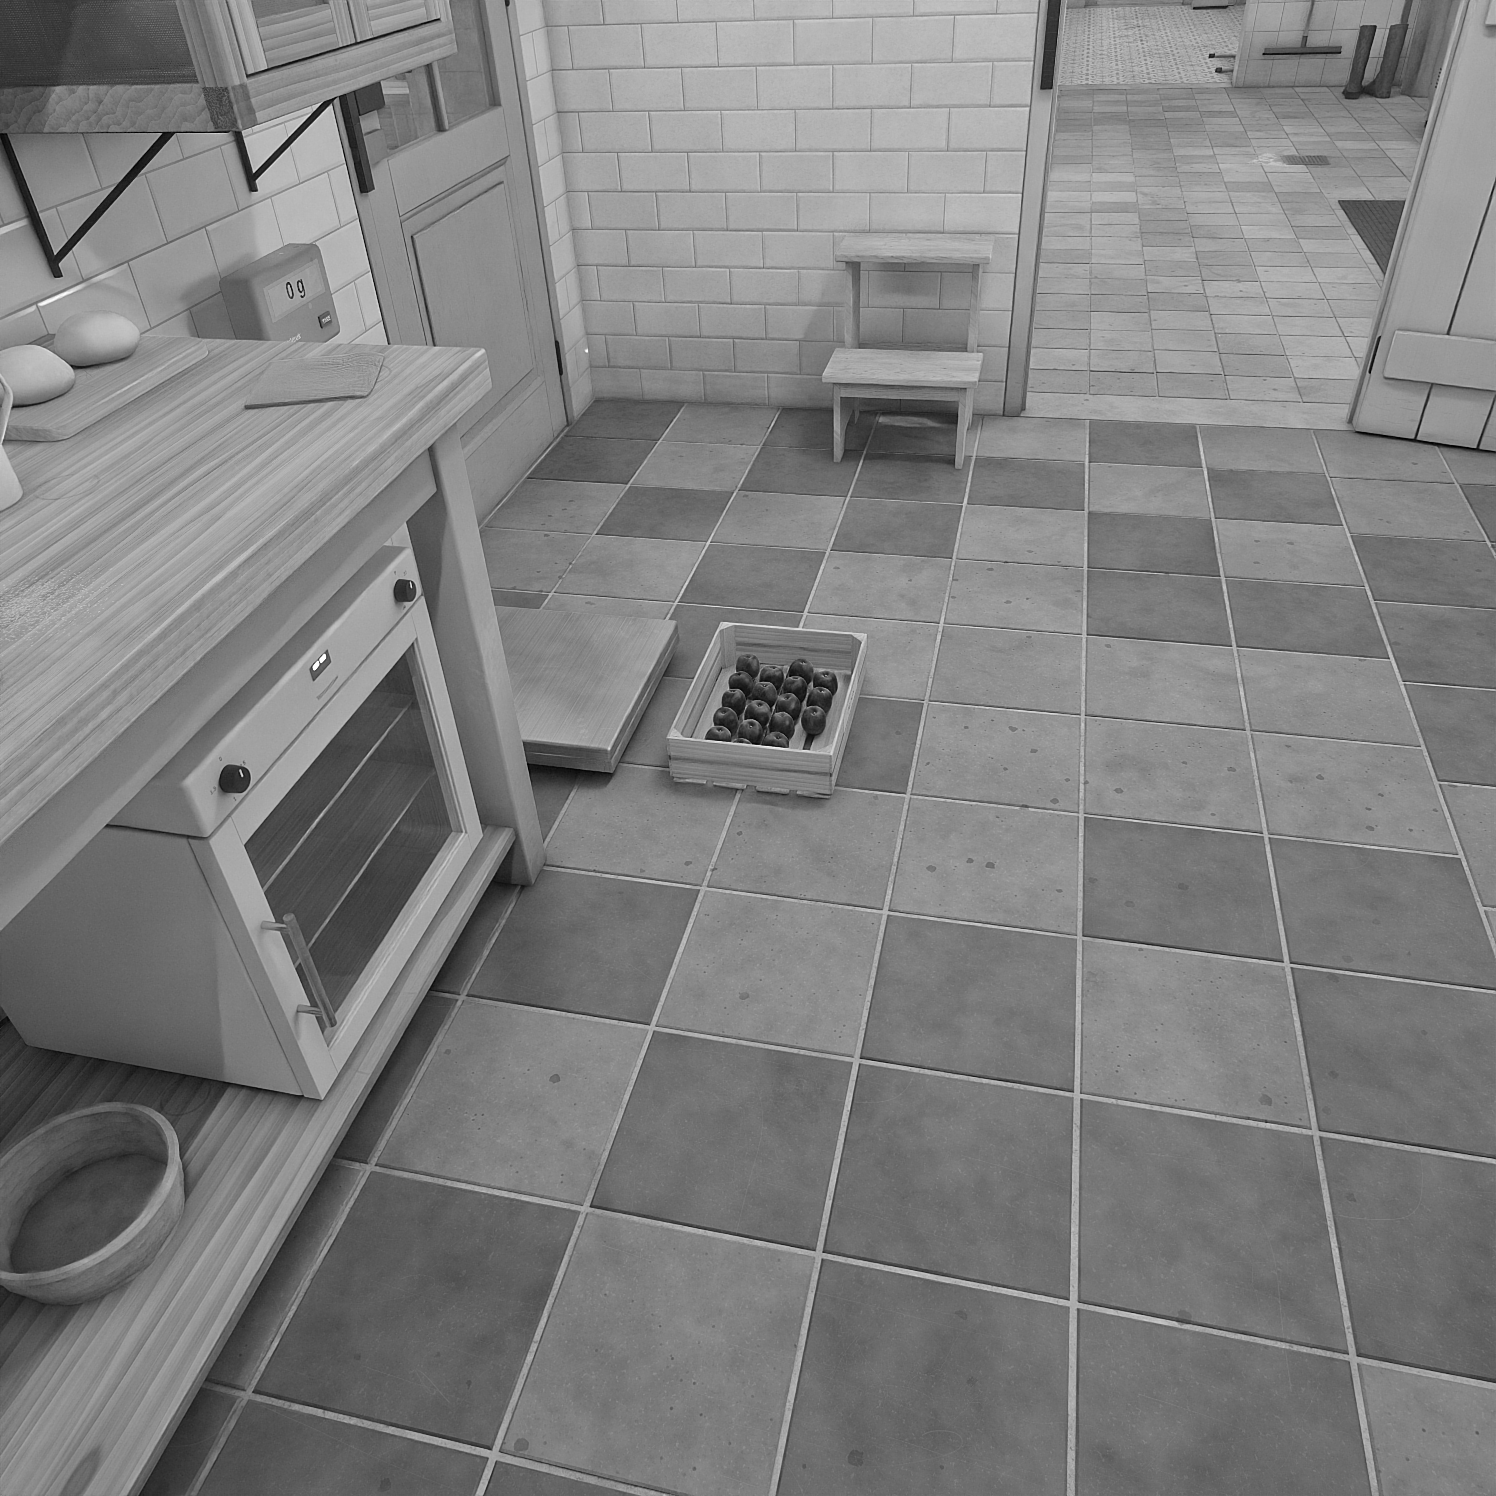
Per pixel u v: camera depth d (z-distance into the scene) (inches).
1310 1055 63.59
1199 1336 52.10
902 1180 58.88
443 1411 51.13
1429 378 119.37
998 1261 55.31
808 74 118.43
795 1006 67.98
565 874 77.70
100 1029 58.22
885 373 120.11
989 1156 59.71
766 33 117.09
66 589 40.82
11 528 44.92
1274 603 100.22
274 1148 56.06
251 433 51.41
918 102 117.71
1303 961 68.83
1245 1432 48.92
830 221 126.45
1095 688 91.56
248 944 50.80
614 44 120.81
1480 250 111.97
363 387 54.75
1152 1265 54.79
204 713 44.06
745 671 92.91
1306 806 79.57
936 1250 55.88
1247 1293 53.54
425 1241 57.48
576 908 75.14
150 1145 55.31
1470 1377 50.31
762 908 74.36
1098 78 310.95
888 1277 54.94
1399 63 280.90
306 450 49.61
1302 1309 52.85
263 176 80.62
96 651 37.43
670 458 130.01
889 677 94.14
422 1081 65.04
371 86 90.80
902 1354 52.13
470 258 111.35
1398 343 119.05
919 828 79.64
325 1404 51.60
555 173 127.22
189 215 74.12
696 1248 56.49
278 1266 56.79
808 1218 57.49
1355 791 80.55
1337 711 87.78
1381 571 103.52
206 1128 57.14
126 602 39.88
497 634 67.55
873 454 128.28
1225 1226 56.14
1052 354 149.95
